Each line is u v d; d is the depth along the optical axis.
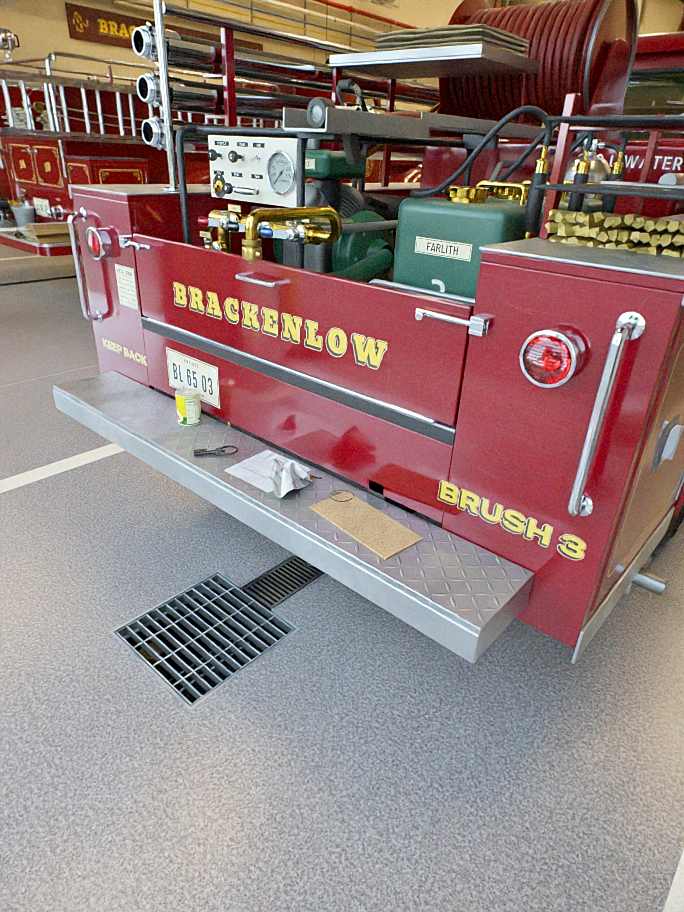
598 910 1.175
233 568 2.060
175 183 2.019
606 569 1.224
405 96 2.913
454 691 1.630
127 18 12.191
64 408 2.113
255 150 1.665
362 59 2.327
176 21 12.975
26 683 1.593
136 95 5.327
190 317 1.839
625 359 1.020
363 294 1.355
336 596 1.954
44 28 11.203
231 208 1.796
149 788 1.351
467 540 1.384
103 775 1.374
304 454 1.683
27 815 1.288
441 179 2.757
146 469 2.654
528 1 21.196
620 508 1.136
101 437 2.919
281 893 1.174
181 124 2.109
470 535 1.373
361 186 2.388
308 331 1.512
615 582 1.403
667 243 1.103
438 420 1.328
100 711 1.525
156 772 1.385
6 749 1.422
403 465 1.443
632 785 1.411
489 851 1.262
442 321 1.238
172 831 1.269
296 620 1.847
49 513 2.312
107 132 5.245
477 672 1.694
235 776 1.384
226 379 1.818
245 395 1.780
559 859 1.255
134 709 1.534
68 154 5.066
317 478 1.608
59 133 4.753
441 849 1.261
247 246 1.363
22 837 1.248
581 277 1.026
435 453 1.364
